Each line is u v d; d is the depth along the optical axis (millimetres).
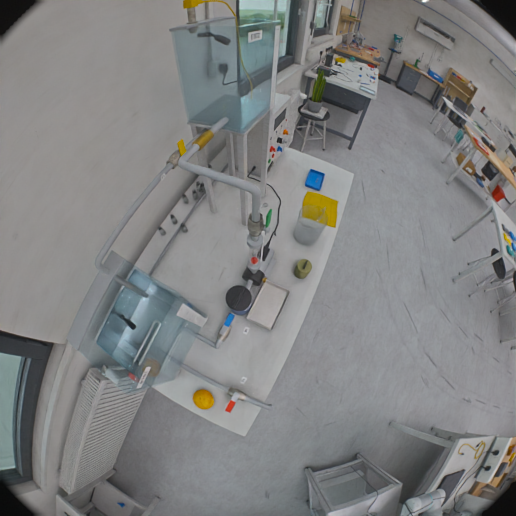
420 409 1203
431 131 2843
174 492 911
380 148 2353
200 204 953
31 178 292
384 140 2446
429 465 906
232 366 703
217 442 1159
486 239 1915
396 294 1613
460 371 1297
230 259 856
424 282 1658
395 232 1848
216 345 684
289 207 957
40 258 400
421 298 1599
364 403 1277
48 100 225
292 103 1453
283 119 852
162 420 1197
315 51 1456
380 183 2087
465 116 2078
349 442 1149
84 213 519
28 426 321
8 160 203
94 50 238
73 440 527
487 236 1938
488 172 2449
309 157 1094
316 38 1498
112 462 818
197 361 704
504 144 2534
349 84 1592
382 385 1326
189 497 903
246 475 1044
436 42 1942
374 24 2539
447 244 1832
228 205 953
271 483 1012
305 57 1496
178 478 986
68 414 574
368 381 1346
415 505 225
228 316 701
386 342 1460
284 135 987
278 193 986
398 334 1482
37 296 411
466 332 1449
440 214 1990
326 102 2749
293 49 1293
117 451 884
